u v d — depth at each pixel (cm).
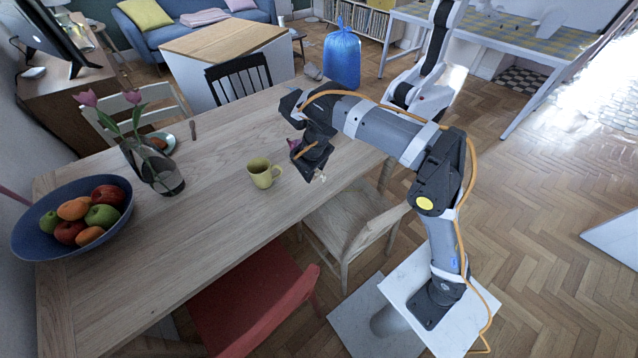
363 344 111.8
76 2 260.5
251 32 173.2
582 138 215.0
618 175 185.2
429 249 65.7
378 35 334.4
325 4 379.7
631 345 113.0
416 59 315.5
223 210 75.3
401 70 303.9
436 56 183.8
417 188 34.4
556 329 117.1
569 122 231.1
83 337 53.0
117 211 69.9
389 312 82.7
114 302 57.7
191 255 65.5
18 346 51.4
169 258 64.9
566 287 130.2
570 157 198.5
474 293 58.2
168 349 79.0
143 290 59.5
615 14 177.8
